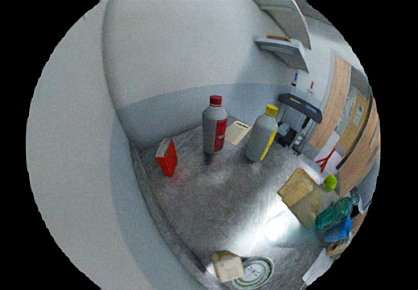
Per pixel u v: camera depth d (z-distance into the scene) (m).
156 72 0.268
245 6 0.180
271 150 0.380
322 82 0.754
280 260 0.100
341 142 1.305
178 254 0.112
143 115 0.327
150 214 0.165
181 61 0.290
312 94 1.015
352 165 0.455
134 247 0.052
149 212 0.167
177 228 0.193
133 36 0.149
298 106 0.682
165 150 0.243
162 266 0.058
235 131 0.466
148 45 0.196
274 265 0.094
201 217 0.216
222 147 0.369
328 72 0.556
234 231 0.186
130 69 0.214
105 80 0.170
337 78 0.451
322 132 1.086
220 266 0.077
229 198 0.251
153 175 0.300
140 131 0.351
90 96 0.085
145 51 0.204
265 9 0.180
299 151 0.838
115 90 0.221
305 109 0.633
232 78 0.462
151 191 0.228
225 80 0.447
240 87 0.533
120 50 0.156
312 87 0.962
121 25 0.097
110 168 0.106
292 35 0.382
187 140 0.422
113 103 0.237
